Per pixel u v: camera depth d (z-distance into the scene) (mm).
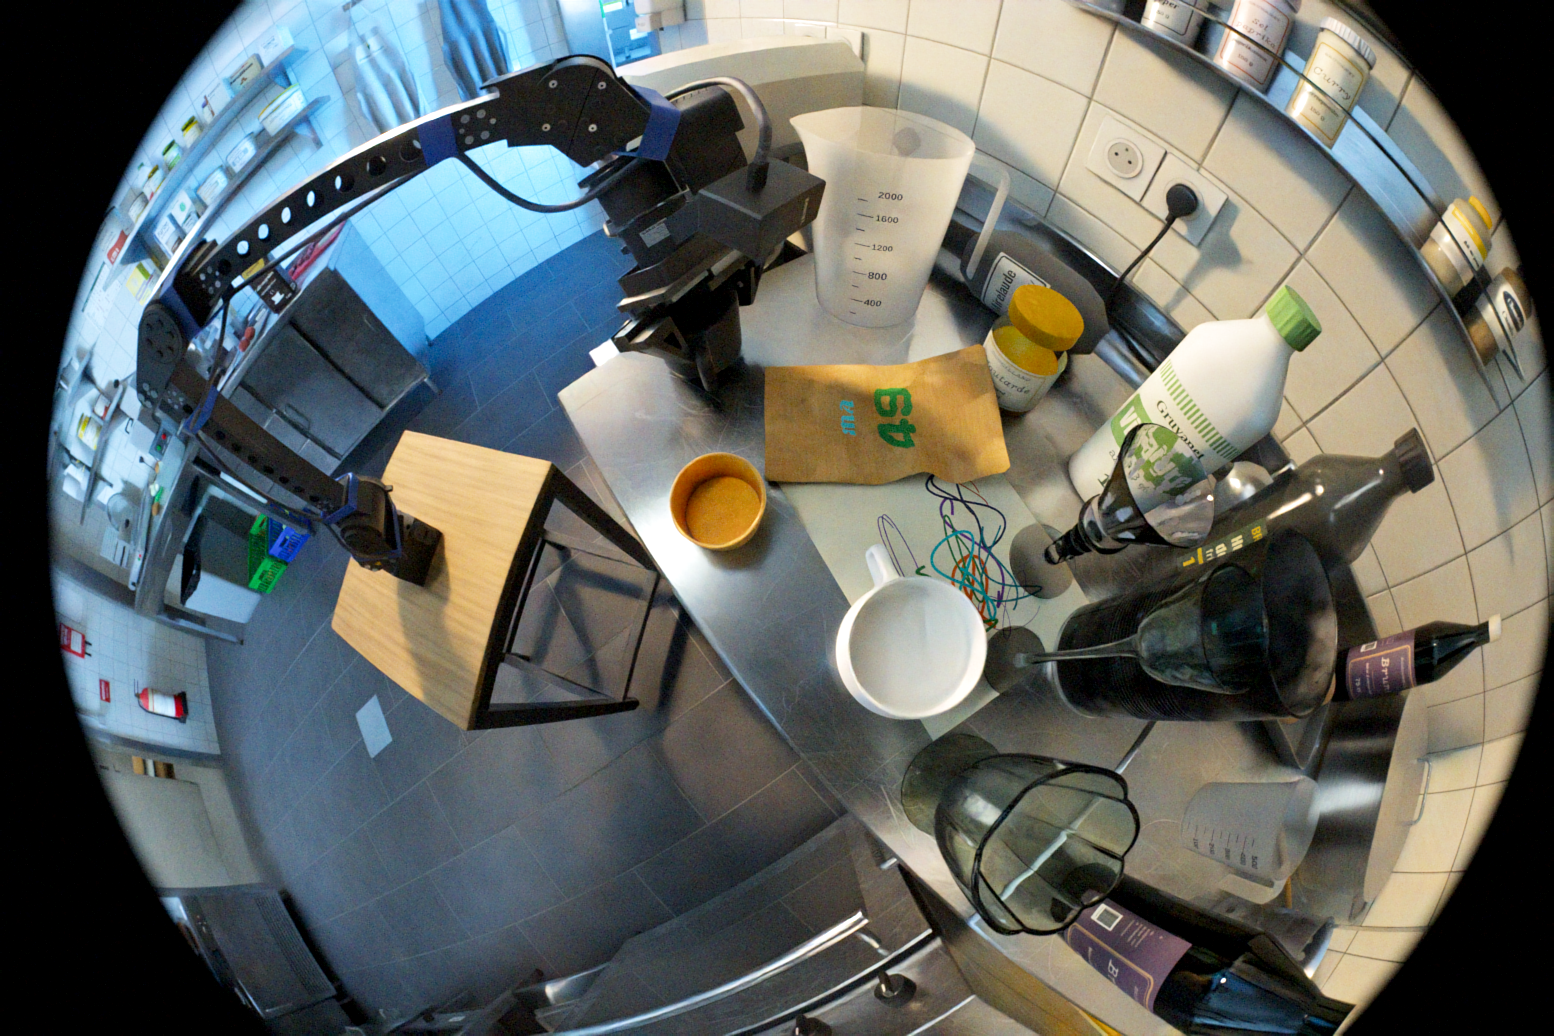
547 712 635
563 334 1629
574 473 1364
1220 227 261
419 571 492
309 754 839
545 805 944
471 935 679
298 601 1116
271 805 629
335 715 946
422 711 1017
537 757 1003
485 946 670
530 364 1569
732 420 379
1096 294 353
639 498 351
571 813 943
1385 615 201
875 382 393
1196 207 264
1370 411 182
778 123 422
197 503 715
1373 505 98
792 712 287
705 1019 286
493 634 489
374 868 700
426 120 119
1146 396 244
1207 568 169
